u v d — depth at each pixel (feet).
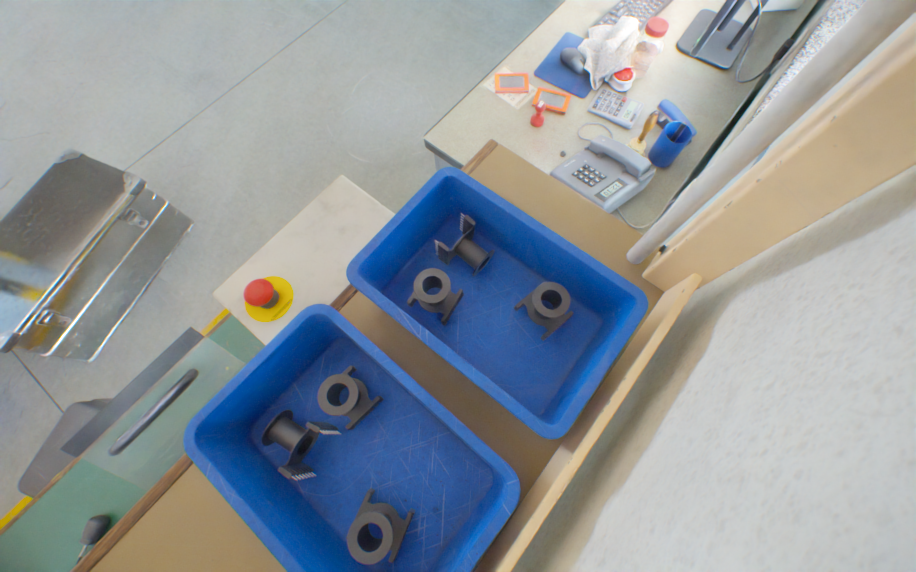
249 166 6.561
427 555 0.918
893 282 0.519
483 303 1.127
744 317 0.840
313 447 1.001
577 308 1.119
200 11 7.844
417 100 7.008
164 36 7.616
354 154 6.623
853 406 0.442
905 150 0.524
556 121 3.736
